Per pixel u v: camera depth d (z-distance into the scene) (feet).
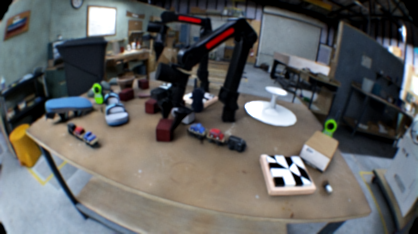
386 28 9.291
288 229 3.281
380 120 8.072
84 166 1.315
